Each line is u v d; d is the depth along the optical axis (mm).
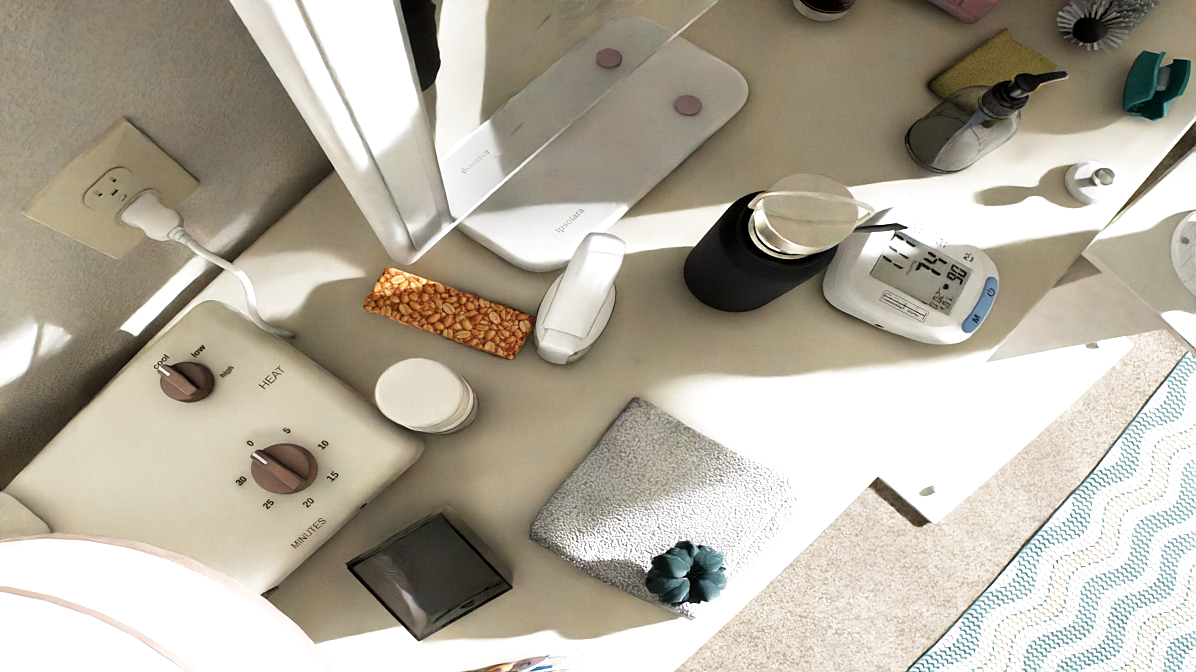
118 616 365
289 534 594
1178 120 664
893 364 661
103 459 601
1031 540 1373
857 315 646
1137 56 655
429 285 662
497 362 671
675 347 667
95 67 393
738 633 1386
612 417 666
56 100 392
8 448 664
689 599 620
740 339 666
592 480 649
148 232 514
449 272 677
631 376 667
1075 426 1386
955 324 625
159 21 399
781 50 679
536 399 669
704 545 623
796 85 677
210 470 598
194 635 376
